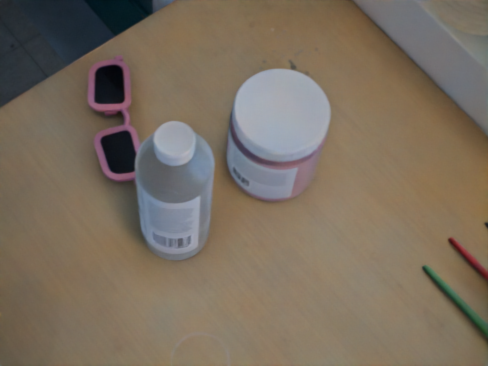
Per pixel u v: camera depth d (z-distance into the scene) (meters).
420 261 0.882
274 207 0.896
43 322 0.832
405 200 0.909
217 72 0.957
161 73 0.952
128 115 0.912
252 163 0.833
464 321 0.860
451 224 0.901
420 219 0.901
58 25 2.264
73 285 0.849
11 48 2.232
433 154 0.933
